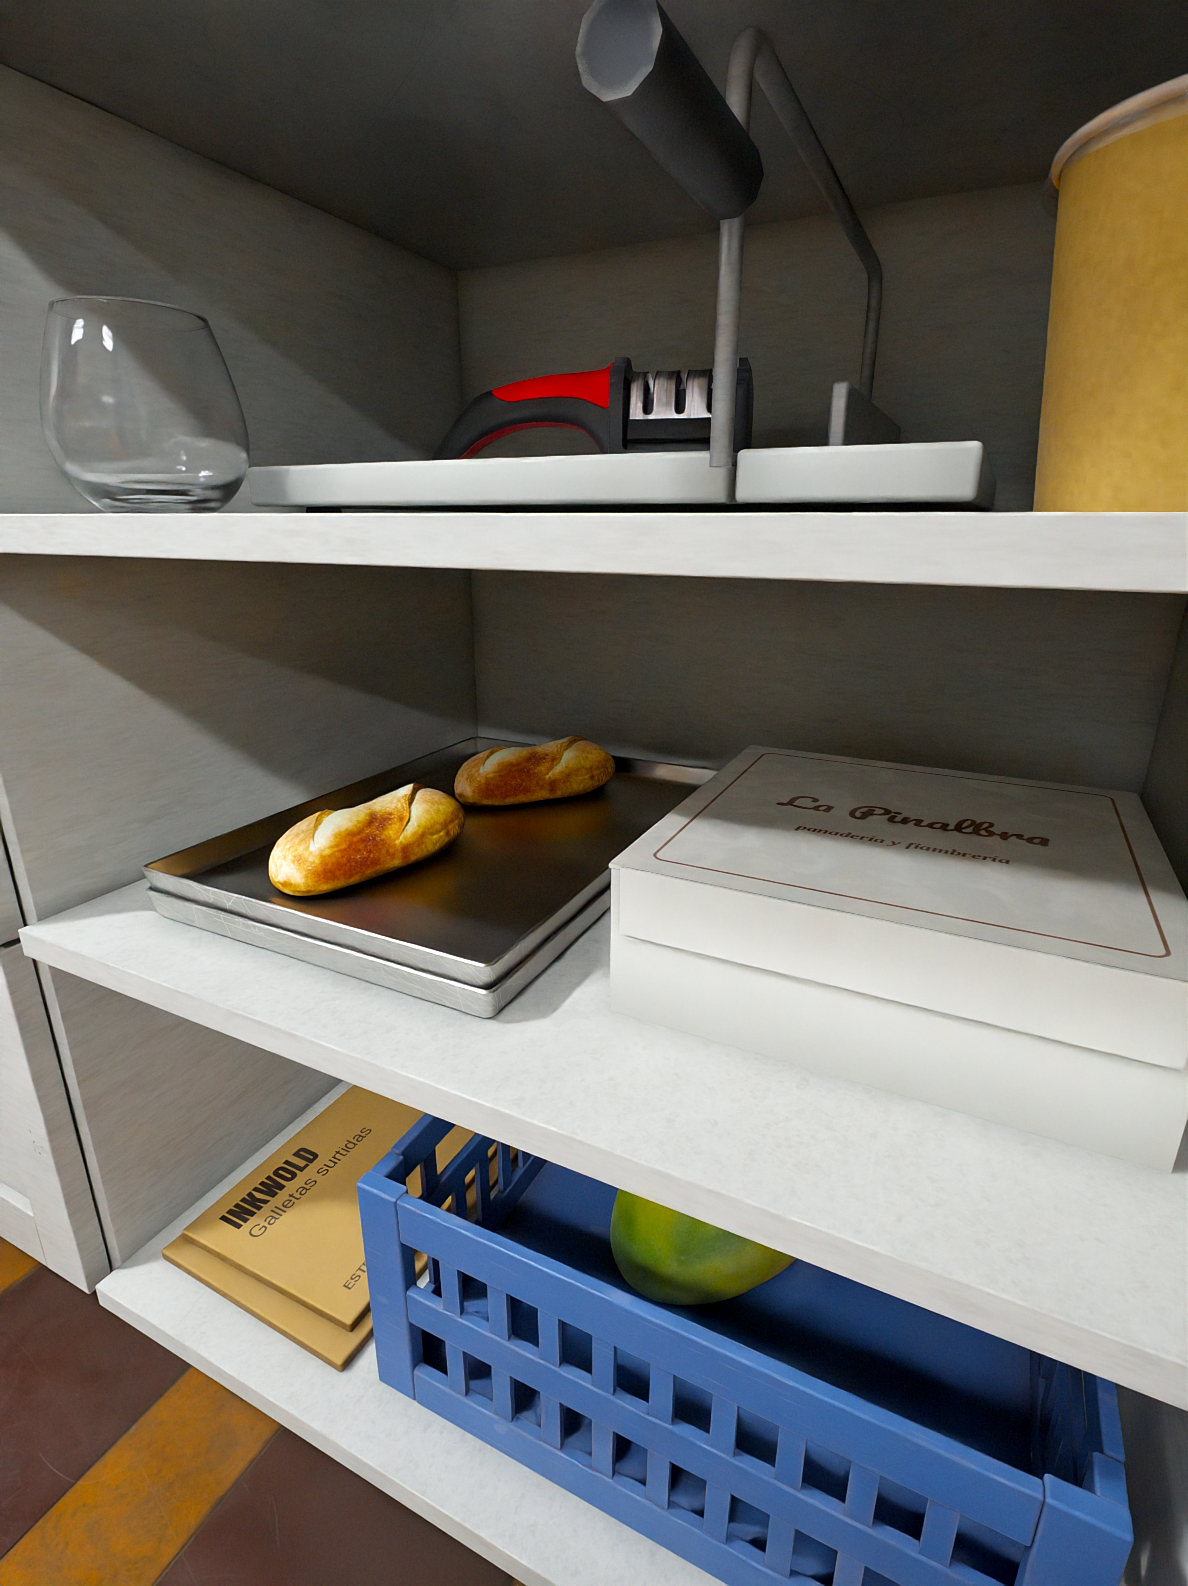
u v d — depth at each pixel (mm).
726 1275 500
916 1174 305
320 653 671
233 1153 665
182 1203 625
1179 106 200
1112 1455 323
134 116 470
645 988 392
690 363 686
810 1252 286
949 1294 265
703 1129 327
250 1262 565
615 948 393
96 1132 551
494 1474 455
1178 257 208
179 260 515
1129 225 214
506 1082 354
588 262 700
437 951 393
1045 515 192
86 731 505
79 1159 554
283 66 418
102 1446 574
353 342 655
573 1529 431
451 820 543
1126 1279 262
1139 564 187
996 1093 327
